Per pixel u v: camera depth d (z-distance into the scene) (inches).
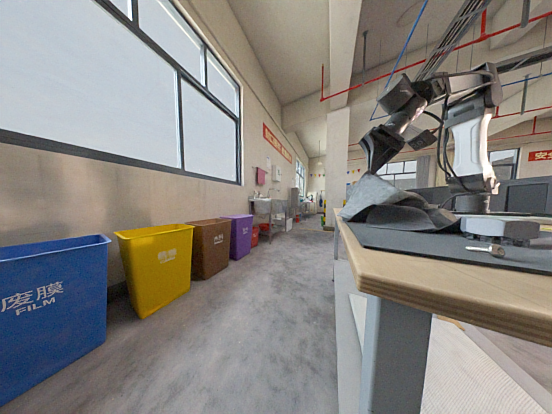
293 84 117.33
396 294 3.37
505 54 71.54
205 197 60.79
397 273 3.74
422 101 11.75
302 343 25.11
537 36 66.27
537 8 56.84
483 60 75.45
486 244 5.84
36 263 18.08
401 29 78.98
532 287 3.08
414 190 60.91
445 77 10.99
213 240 46.48
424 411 11.53
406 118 12.19
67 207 28.78
